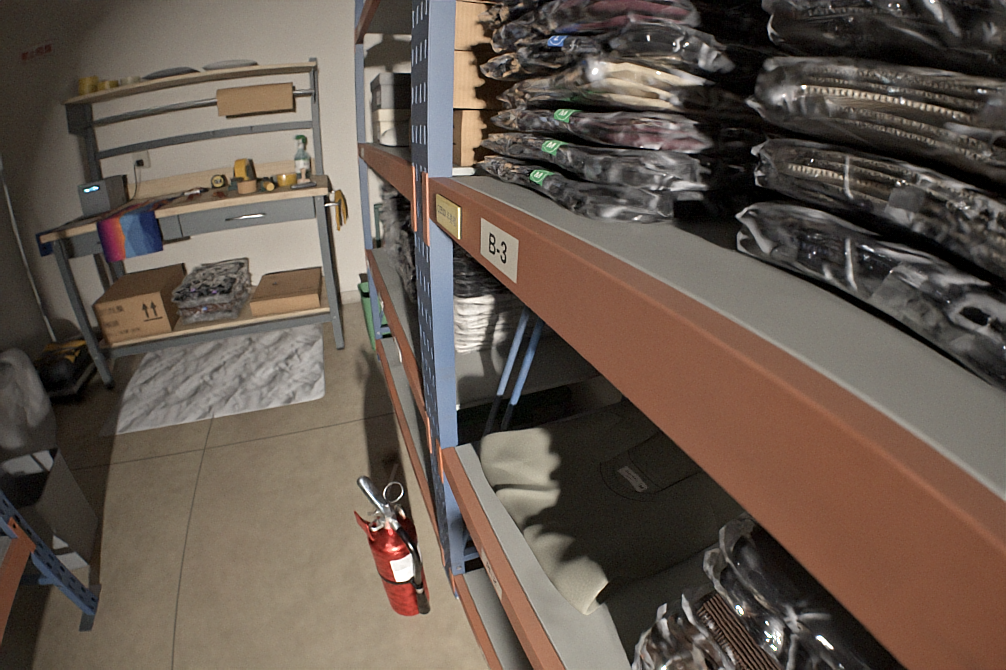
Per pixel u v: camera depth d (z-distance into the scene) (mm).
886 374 112
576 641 392
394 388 1501
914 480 71
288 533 1032
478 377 850
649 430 688
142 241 1283
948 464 73
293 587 889
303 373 1745
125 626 664
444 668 761
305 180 1644
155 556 866
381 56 1857
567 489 570
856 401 99
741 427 123
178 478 1131
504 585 454
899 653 68
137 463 1147
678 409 150
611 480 598
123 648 613
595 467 618
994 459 72
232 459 1249
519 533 524
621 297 172
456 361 900
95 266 1644
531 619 415
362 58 1262
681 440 150
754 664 207
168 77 1283
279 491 1161
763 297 167
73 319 1677
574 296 208
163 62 1396
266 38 1575
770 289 178
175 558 879
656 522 485
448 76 407
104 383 1455
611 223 274
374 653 773
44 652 501
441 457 668
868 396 101
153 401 1456
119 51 1256
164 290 1544
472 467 628
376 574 960
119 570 791
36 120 1164
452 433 655
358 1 1153
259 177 1859
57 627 575
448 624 858
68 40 1082
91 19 1098
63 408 1307
